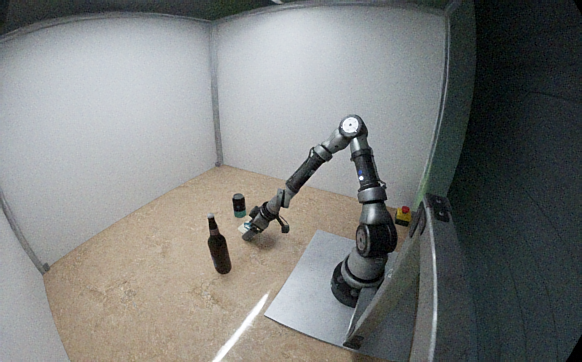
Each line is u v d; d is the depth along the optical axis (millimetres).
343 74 841
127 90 722
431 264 113
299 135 1075
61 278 419
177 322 436
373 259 449
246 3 1228
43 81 341
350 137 538
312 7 757
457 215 1454
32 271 300
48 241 449
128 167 827
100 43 514
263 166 1276
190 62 993
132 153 833
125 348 311
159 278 566
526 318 238
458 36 1172
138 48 691
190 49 960
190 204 981
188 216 892
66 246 537
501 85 806
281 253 717
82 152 593
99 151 670
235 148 1331
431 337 65
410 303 473
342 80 855
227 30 1005
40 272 369
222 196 1061
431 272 108
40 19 205
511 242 583
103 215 727
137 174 881
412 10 562
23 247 307
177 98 996
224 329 442
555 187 302
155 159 966
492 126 992
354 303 483
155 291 516
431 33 569
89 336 288
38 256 387
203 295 536
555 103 269
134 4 583
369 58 755
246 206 985
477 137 1260
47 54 311
